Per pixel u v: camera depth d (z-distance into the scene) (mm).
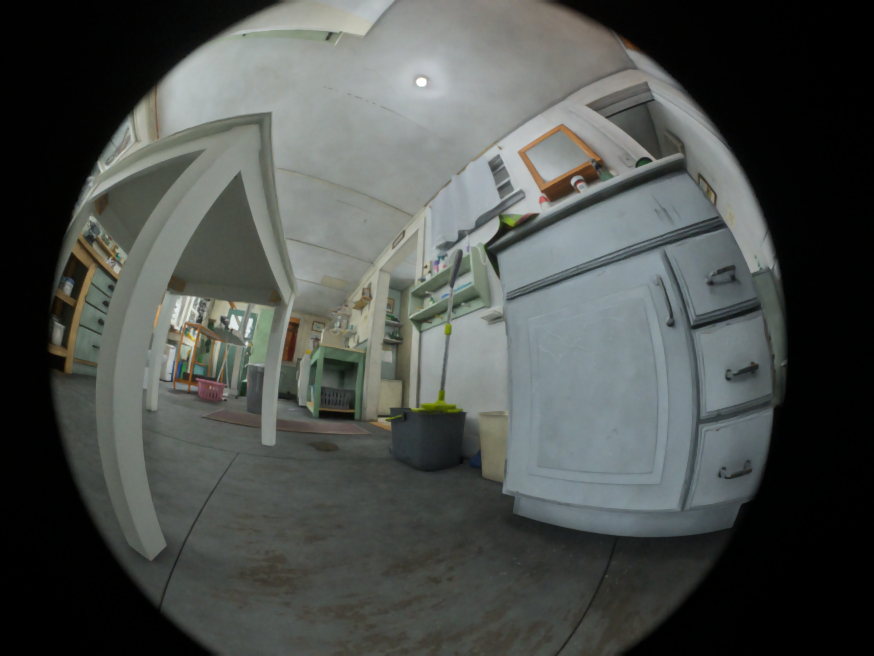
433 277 1442
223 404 1614
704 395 99
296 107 750
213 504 242
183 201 132
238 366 2739
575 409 308
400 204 2047
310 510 396
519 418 411
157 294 143
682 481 89
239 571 111
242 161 230
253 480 449
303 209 1988
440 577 216
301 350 5055
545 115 736
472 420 1100
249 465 543
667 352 174
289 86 522
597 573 114
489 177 1134
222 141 157
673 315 166
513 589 157
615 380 252
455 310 1365
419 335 1685
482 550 287
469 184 1317
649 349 203
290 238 2471
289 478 554
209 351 3559
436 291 1613
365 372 2581
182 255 542
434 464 844
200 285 825
